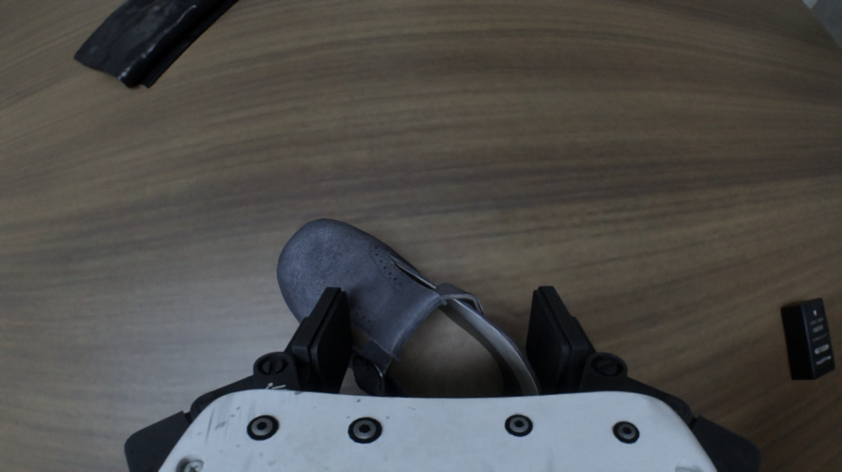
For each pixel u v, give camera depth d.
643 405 0.052
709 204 0.203
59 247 0.189
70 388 0.156
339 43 0.246
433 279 0.186
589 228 0.196
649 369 0.167
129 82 0.228
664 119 0.227
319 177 0.206
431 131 0.218
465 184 0.205
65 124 0.229
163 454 0.064
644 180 0.208
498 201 0.202
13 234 0.192
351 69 0.236
